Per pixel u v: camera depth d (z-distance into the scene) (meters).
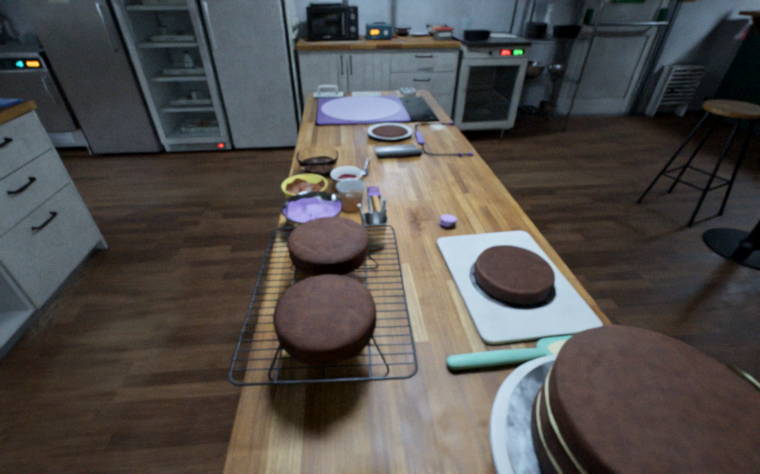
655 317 1.860
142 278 2.120
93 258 2.272
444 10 3.716
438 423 0.508
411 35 3.632
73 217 2.077
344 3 3.315
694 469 0.295
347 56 3.254
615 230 2.486
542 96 4.308
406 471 0.460
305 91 3.399
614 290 2.019
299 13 3.634
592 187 2.982
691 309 1.903
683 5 3.863
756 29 3.828
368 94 1.880
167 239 2.431
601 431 0.320
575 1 3.761
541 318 0.648
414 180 1.102
